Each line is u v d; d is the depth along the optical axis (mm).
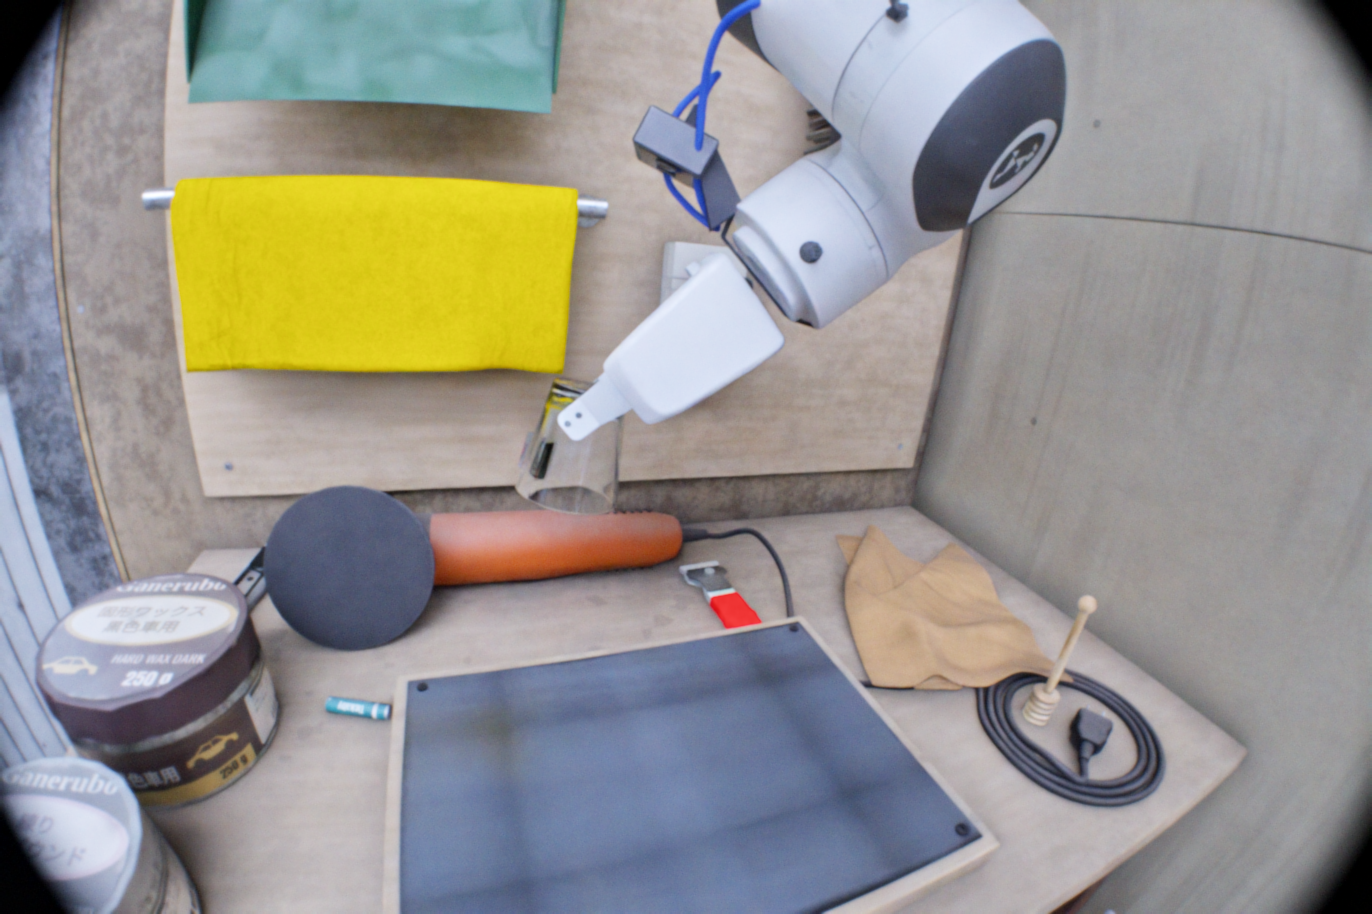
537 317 417
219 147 351
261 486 454
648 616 462
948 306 646
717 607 471
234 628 269
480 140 419
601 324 508
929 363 649
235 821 235
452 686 330
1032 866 261
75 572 464
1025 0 492
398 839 231
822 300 291
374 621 381
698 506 630
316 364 374
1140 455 441
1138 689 404
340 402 455
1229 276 355
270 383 428
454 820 246
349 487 376
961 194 219
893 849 252
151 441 416
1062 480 520
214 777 243
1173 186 388
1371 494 261
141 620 255
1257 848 304
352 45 302
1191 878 352
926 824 266
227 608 282
